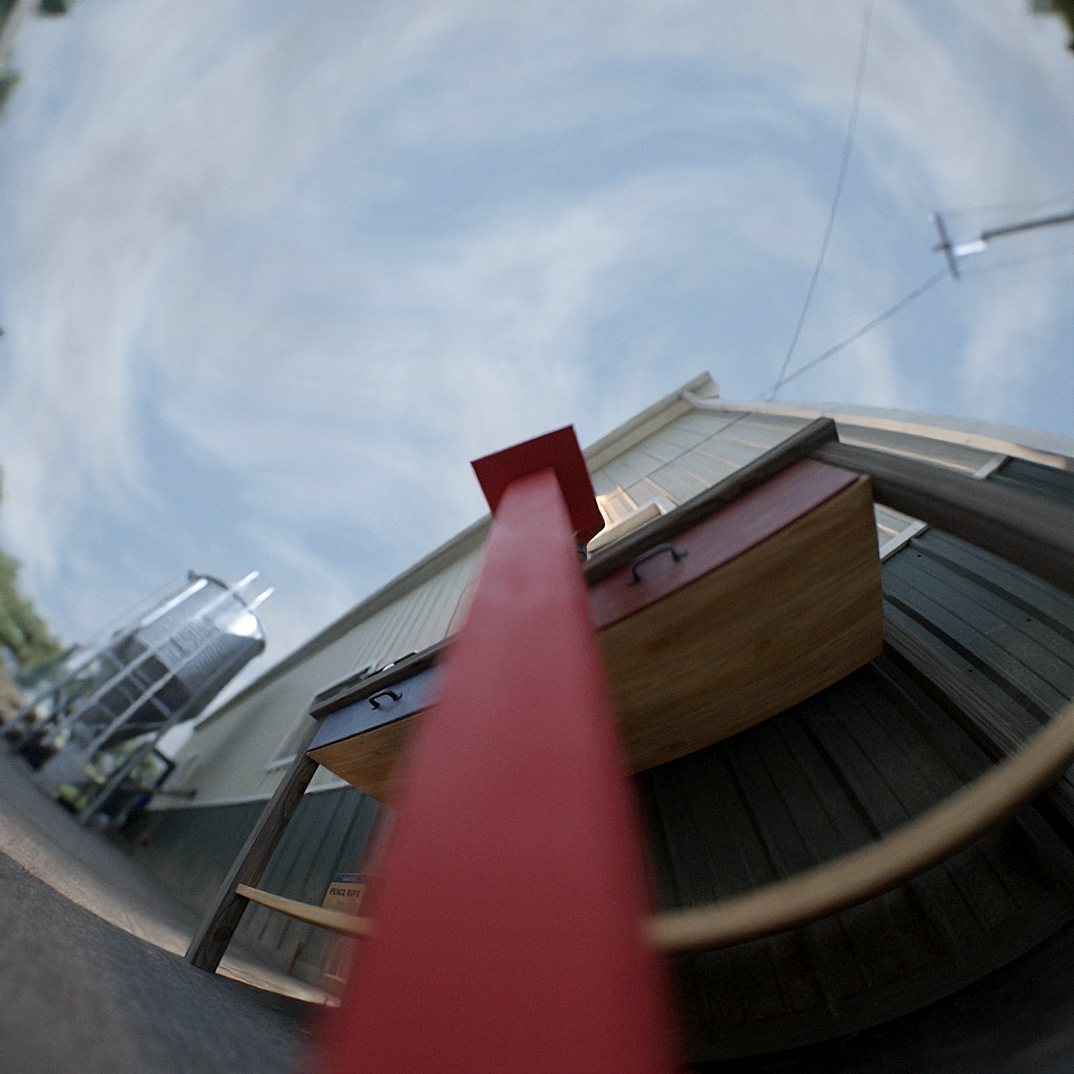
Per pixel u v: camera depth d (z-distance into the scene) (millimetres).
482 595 271
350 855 1094
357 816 1300
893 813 381
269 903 411
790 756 619
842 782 492
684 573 559
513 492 572
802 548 494
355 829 1226
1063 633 292
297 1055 147
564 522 377
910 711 483
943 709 412
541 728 136
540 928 66
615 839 86
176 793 2704
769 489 579
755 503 576
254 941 788
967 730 347
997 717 297
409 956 63
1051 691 266
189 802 2751
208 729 6426
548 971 55
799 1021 198
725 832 576
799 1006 222
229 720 5539
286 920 857
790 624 562
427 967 60
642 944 70
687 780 737
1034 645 341
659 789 748
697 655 599
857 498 449
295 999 372
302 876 1083
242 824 1749
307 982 585
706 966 361
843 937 276
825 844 427
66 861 345
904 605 655
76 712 1806
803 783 553
